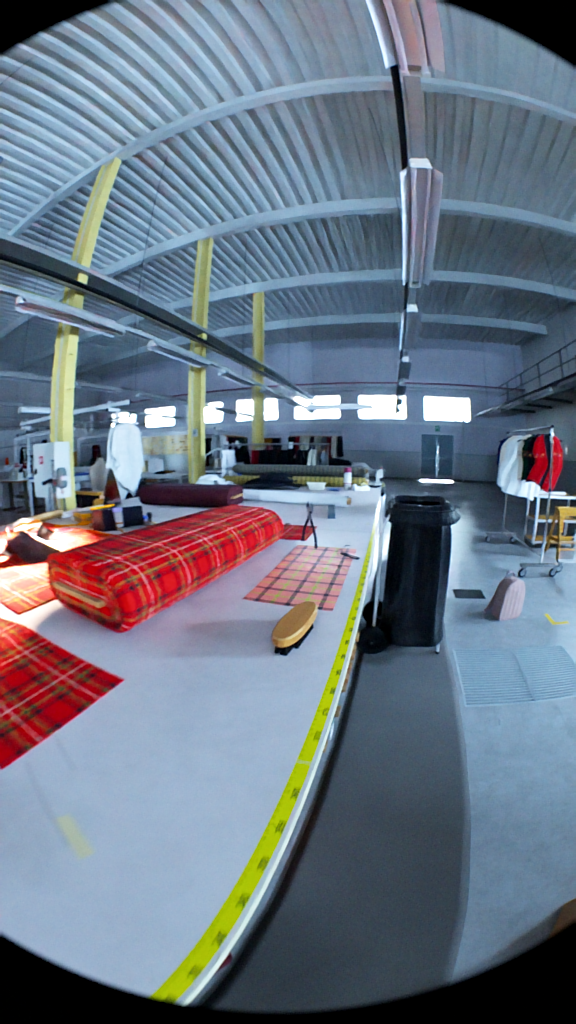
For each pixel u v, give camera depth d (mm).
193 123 2443
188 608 729
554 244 4333
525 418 12342
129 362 17166
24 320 8370
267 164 3873
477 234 5171
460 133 2305
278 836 200
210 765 298
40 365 14779
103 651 518
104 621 591
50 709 335
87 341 12703
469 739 1067
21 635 506
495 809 636
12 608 605
